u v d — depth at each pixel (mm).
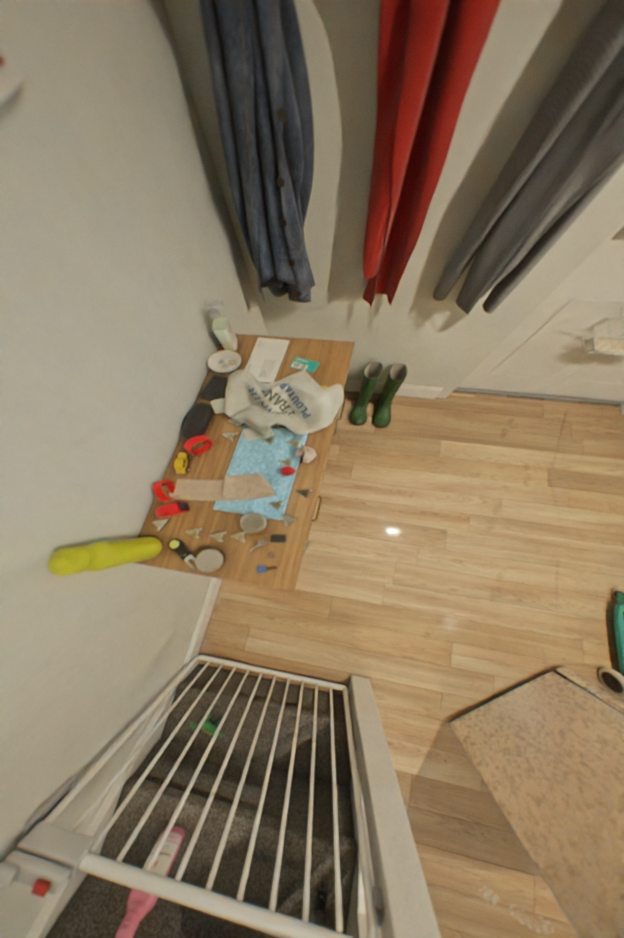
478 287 744
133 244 490
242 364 806
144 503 678
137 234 493
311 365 787
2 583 405
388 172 550
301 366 788
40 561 454
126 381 542
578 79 409
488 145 552
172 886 487
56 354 407
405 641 1226
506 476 1425
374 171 569
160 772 895
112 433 537
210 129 589
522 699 1057
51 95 336
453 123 486
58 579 494
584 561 1275
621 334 1054
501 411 1543
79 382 450
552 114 450
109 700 719
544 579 1264
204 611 1230
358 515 1417
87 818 741
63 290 397
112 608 651
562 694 1010
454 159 580
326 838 765
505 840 1007
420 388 1508
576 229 673
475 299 772
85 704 634
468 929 945
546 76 462
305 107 523
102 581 600
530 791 779
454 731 1051
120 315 496
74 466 475
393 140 506
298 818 819
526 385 1482
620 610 1151
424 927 465
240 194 616
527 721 970
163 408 668
